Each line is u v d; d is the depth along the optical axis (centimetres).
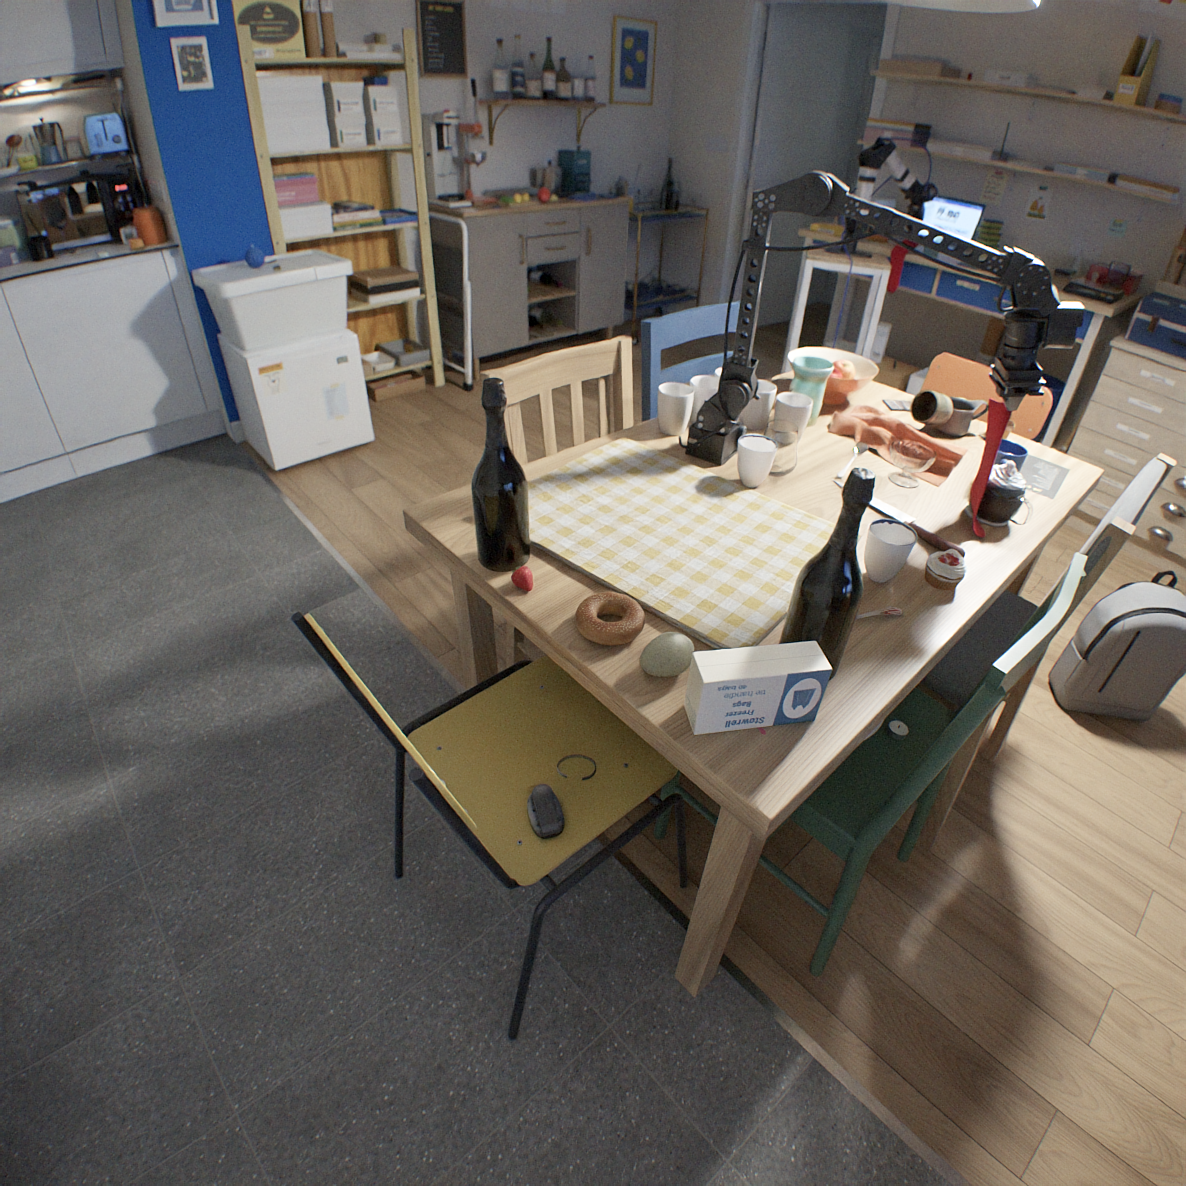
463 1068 112.3
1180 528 237.9
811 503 129.3
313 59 247.4
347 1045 113.9
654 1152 103.0
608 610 98.5
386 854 145.6
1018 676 82.7
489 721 120.8
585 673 92.2
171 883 135.9
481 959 128.4
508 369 134.5
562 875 143.9
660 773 113.3
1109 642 171.1
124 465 283.8
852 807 108.2
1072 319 101.4
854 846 103.8
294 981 122.3
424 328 376.7
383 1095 107.8
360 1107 105.9
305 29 243.3
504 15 315.6
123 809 149.2
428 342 375.9
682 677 90.3
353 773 162.4
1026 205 290.4
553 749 116.4
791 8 352.9
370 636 202.4
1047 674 200.0
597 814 106.4
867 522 124.6
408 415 332.7
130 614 204.9
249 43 227.8
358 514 257.2
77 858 137.9
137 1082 104.3
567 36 343.6
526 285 358.9
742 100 374.1
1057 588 98.8
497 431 95.1
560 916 136.4
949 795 139.6
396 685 186.8
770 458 127.8
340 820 151.7
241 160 248.6
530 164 369.7
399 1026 117.3
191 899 133.5
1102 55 239.3
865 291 369.9
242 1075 107.9
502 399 92.4
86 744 163.3
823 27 375.3
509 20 318.6
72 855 138.4
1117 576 245.3
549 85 337.3
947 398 152.9
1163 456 118.2
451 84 317.3
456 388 363.3
